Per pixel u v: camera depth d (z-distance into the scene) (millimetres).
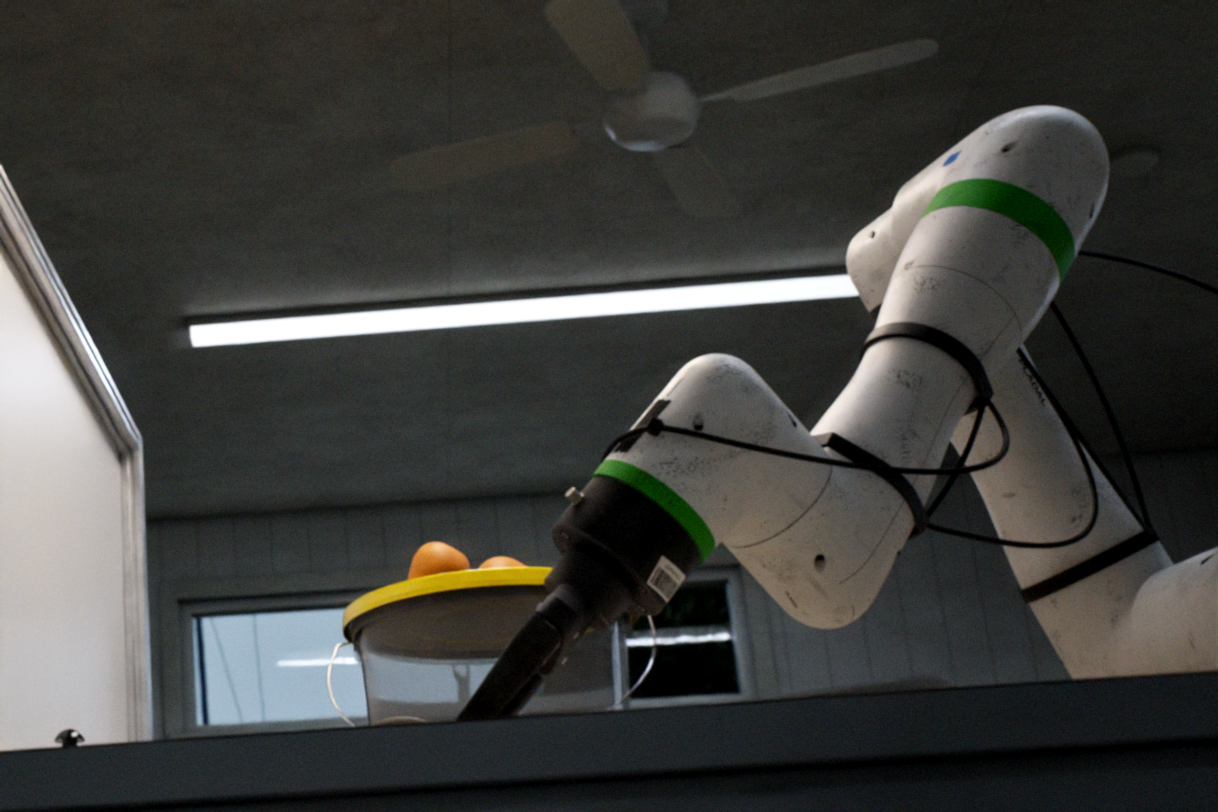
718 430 1632
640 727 1157
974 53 5037
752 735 1145
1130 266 6201
